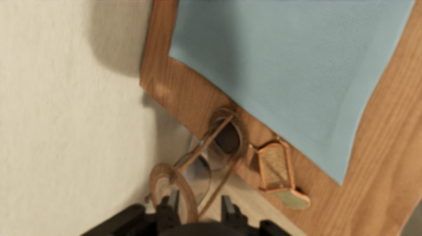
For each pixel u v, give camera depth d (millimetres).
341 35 276
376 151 263
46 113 373
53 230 464
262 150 342
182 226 82
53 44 348
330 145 288
